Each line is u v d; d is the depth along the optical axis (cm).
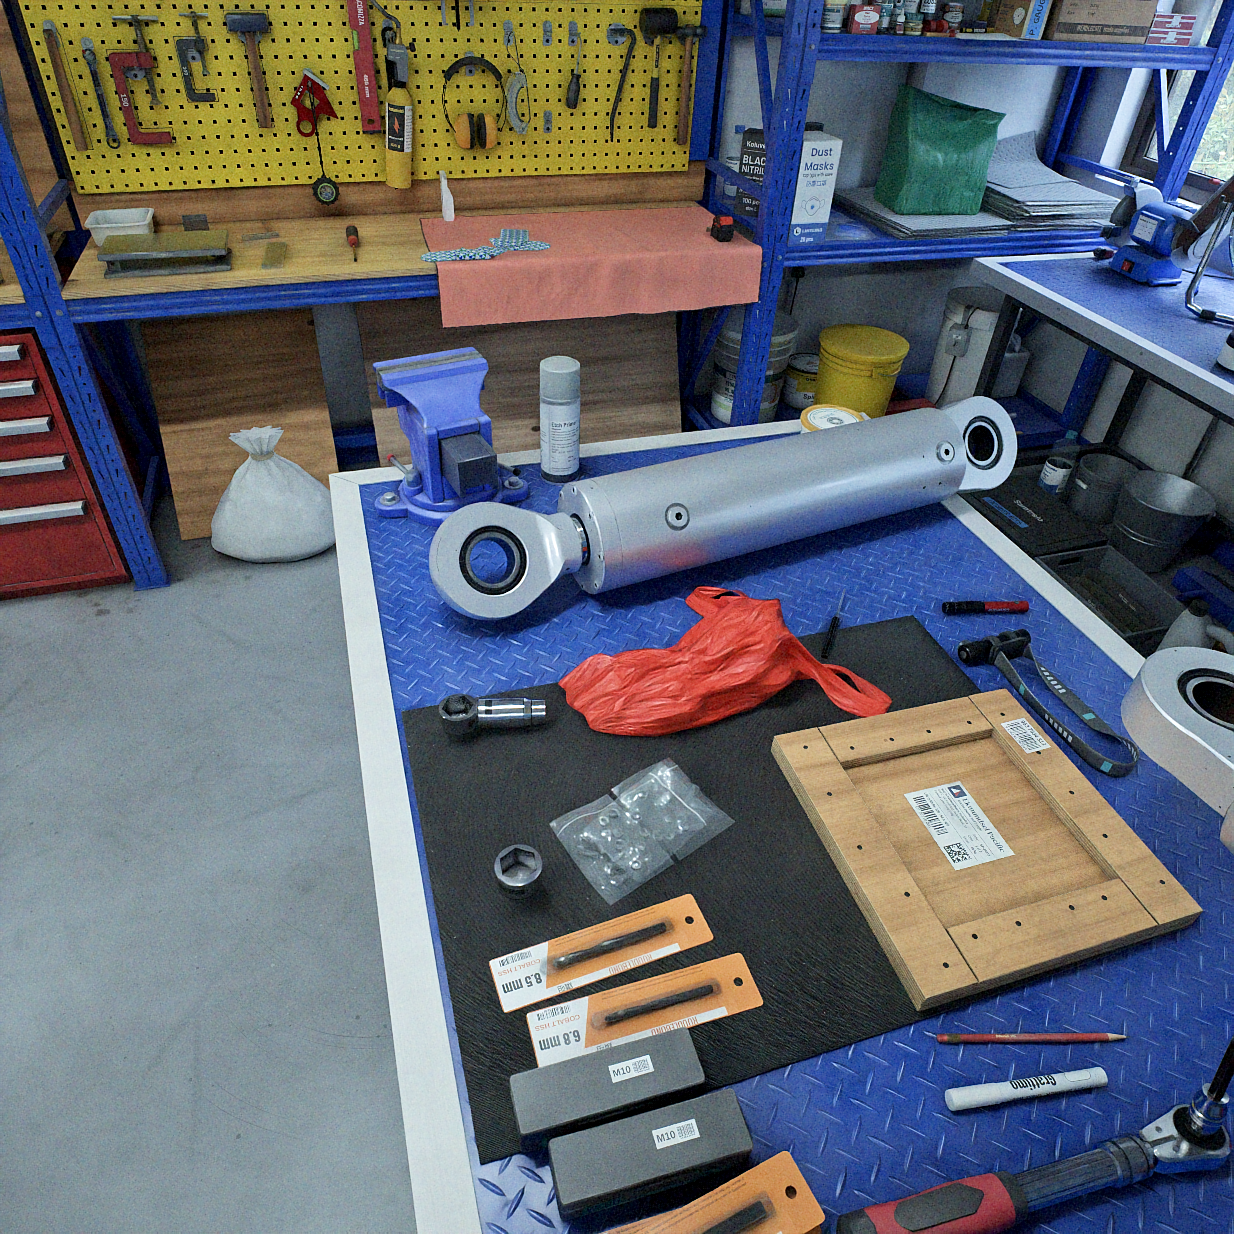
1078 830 88.6
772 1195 62.3
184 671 232.0
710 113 272.0
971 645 110.9
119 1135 144.0
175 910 177.2
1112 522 310.5
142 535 248.1
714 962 78.1
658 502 113.1
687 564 118.9
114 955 169.0
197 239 218.8
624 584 116.7
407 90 243.1
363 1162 142.8
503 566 124.6
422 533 130.3
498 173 264.3
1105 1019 75.7
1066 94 309.3
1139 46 246.2
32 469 224.9
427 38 238.2
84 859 185.5
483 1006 74.2
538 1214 62.6
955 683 108.5
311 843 191.4
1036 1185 62.5
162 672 231.3
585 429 315.2
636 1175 61.6
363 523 131.2
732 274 252.1
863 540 133.5
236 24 218.0
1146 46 246.8
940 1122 68.6
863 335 307.4
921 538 134.7
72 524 241.0
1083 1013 76.0
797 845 88.6
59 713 218.2
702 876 85.3
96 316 209.0
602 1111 64.6
